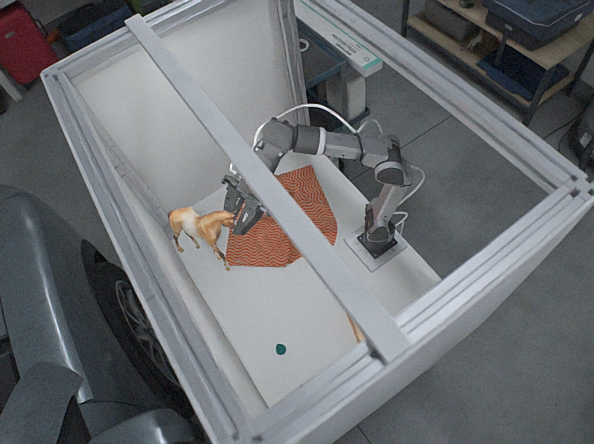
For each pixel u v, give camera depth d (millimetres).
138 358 1190
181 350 501
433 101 2480
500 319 1799
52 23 3282
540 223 541
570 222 532
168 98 1060
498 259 523
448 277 510
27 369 869
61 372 852
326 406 451
